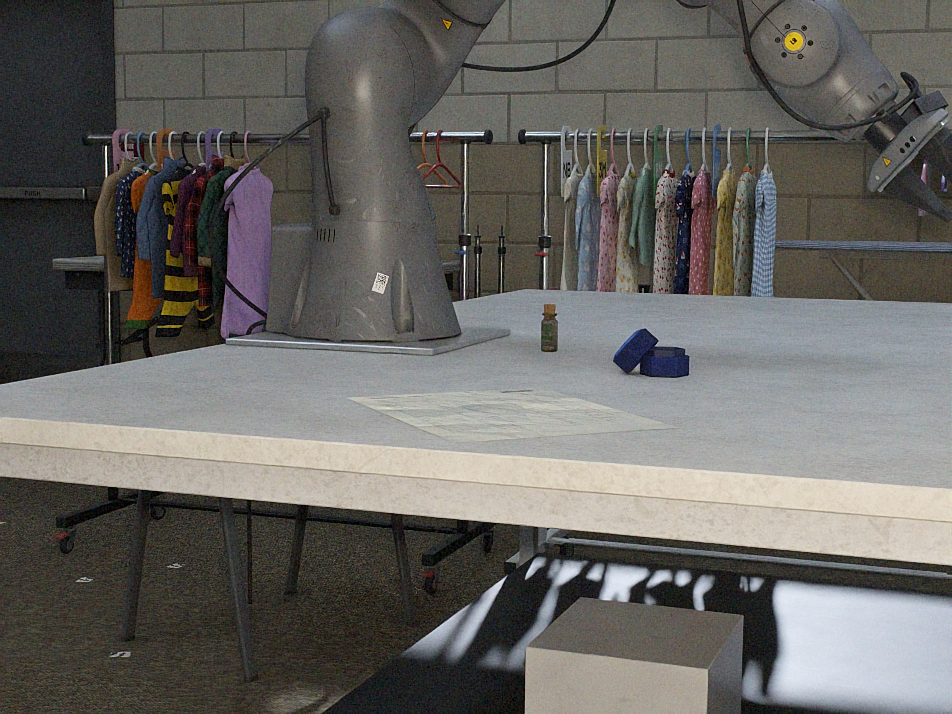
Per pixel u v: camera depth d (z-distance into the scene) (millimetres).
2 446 1295
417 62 1882
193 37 6275
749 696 2245
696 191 3422
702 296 2919
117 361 6568
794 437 1210
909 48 5276
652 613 2070
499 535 4255
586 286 3598
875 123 1702
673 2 5551
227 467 1214
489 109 5849
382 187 1877
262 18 6152
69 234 6782
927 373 1663
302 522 3568
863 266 5414
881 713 2176
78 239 6768
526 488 1121
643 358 1620
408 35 1879
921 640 2538
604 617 2048
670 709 1850
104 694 2878
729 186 3441
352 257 1887
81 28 6642
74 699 2849
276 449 1184
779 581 2920
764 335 2104
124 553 4002
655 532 1088
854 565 3484
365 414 1315
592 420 1288
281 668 3046
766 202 3383
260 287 3988
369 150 1860
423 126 5954
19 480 4998
